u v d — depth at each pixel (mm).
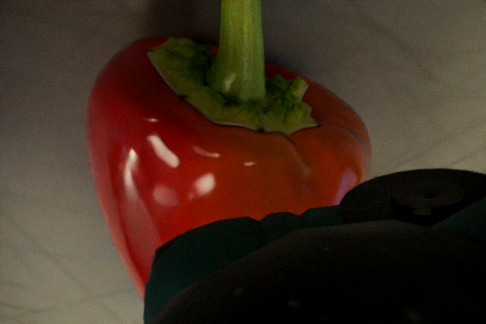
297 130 143
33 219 196
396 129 184
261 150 135
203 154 134
